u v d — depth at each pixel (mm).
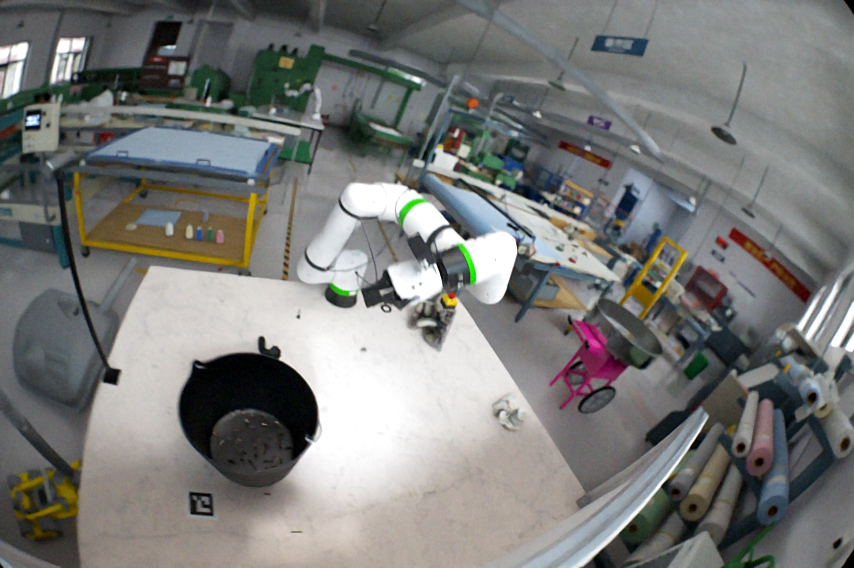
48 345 708
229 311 1057
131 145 1591
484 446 993
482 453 963
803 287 4007
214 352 882
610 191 11015
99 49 4806
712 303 6528
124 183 2555
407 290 661
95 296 1360
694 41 1753
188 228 2013
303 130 8542
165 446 554
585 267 3182
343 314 1321
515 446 1032
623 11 2141
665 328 5767
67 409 714
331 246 1027
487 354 1463
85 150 1885
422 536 649
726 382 1634
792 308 4333
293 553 495
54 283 1167
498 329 3065
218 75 6642
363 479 749
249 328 1037
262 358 721
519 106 8625
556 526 723
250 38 7903
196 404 592
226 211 2975
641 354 1784
